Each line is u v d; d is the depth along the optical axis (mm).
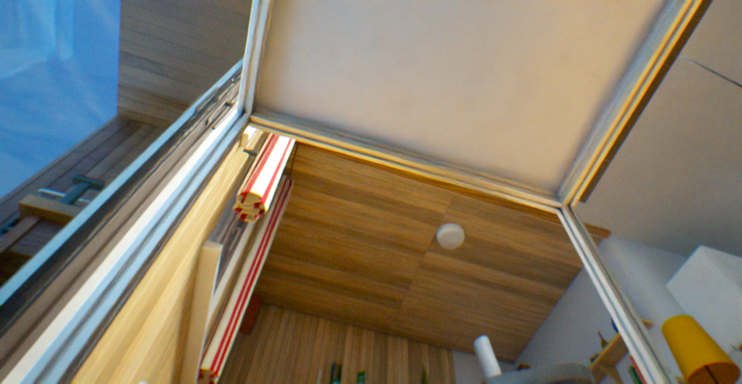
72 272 603
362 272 3434
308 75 670
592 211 3113
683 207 3080
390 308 3614
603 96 676
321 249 3332
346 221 3208
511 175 747
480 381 3653
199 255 1191
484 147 722
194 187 489
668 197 3044
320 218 3195
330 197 3105
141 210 771
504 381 673
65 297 593
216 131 1086
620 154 2893
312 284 3506
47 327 569
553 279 3425
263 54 643
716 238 3202
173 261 949
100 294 349
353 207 3142
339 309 3633
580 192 716
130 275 371
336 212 3167
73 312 599
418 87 676
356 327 3705
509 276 3420
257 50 616
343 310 3637
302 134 686
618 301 547
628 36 632
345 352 3471
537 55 648
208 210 1138
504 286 3471
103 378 732
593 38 635
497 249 3295
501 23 628
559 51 645
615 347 2685
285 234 3271
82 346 311
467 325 3690
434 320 3670
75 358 304
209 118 1027
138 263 383
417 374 3515
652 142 2847
